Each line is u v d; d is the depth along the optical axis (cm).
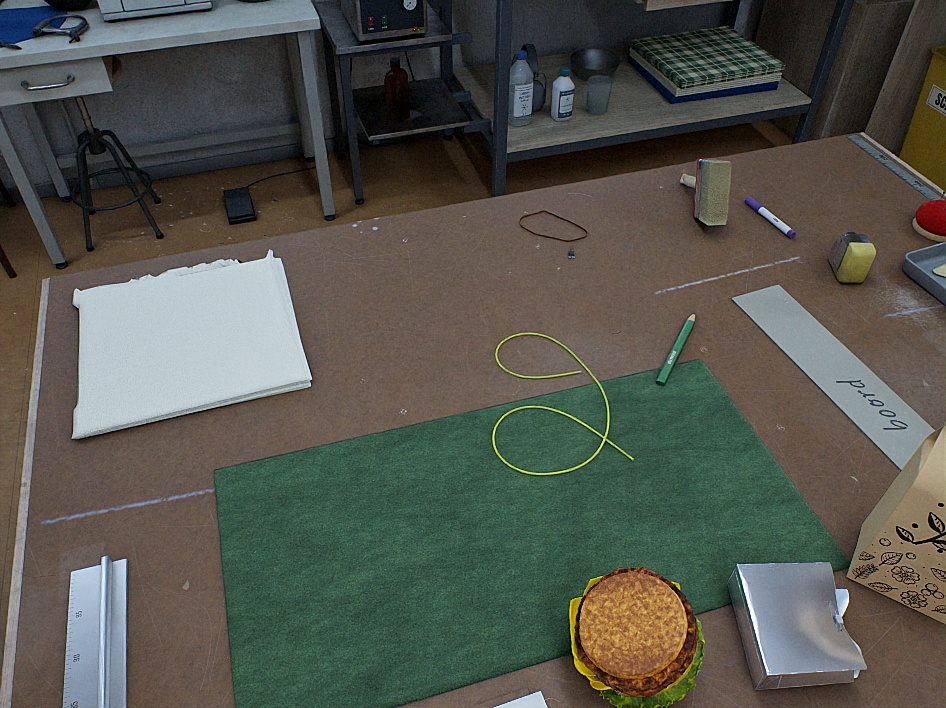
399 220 135.3
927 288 121.5
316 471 96.2
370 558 87.6
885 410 103.9
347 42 257.0
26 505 92.9
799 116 328.8
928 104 278.5
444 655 79.6
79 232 285.3
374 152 326.8
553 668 79.0
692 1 252.1
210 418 102.7
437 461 97.4
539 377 108.1
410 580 85.7
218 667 78.9
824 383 107.5
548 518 91.5
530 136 276.9
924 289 122.6
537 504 92.9
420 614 82.8
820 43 308.0
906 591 82.7
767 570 80.8
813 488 95.1
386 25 253.5
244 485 94.7
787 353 111.7
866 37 292.2
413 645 80.3
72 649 79.6
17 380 231.5
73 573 85.8
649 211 137.7
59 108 282.0
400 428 101.4
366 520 91.2
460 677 78.0
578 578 85.9
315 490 94.2
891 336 114.7
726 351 112.3
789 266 126.6
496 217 136.1
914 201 140.5
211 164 314.0
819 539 89.6
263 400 105.1
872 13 285.5
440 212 137.1
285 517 91.4
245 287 120.5
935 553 77.8
